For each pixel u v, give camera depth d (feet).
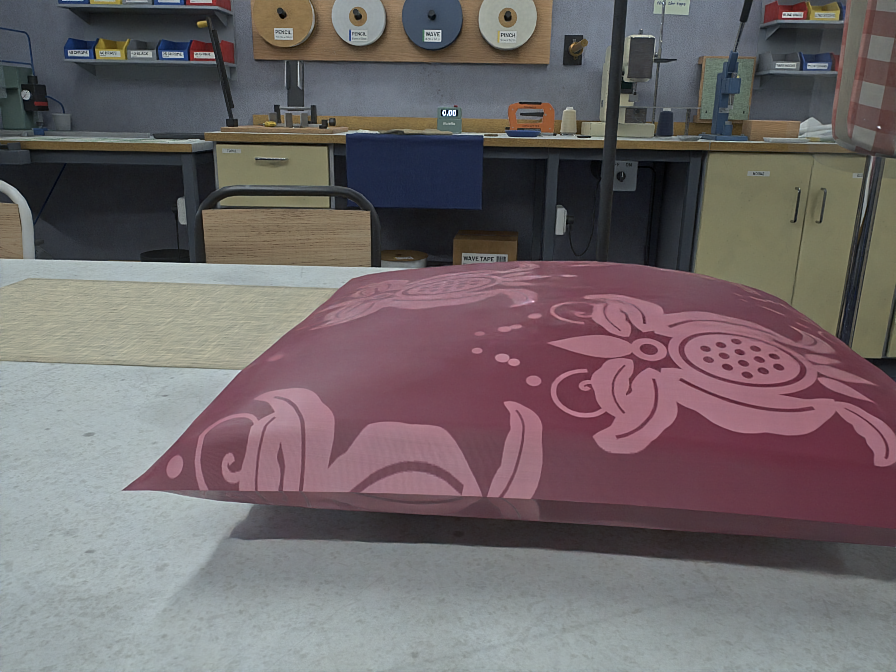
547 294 1.468
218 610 1.068
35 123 10.786
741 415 1.127
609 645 1.011
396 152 8.912
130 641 1.003
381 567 1.175
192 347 2.214
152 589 1.111
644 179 10.998
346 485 1.084
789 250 9.166
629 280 1.544
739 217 9.073
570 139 8.809
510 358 1.230
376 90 10.768
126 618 1.048
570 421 1.113
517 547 1.235
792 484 1.043
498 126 10.777
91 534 1.251
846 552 1.237
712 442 1.081
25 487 1.400
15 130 10.292
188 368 2.050
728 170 8.919
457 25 10.052
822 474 1.046
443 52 10.498
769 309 1.517
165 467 1.104
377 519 1.312
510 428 1.101
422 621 1.052
